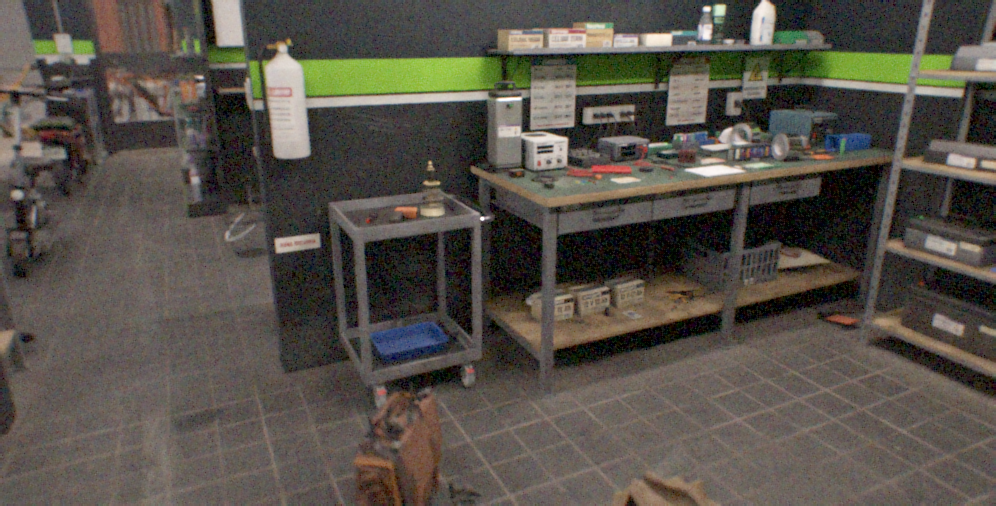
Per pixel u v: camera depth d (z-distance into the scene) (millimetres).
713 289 3255
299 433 2451
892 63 3275
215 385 2782
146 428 2479
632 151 3038
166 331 3282
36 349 3094
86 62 7494
